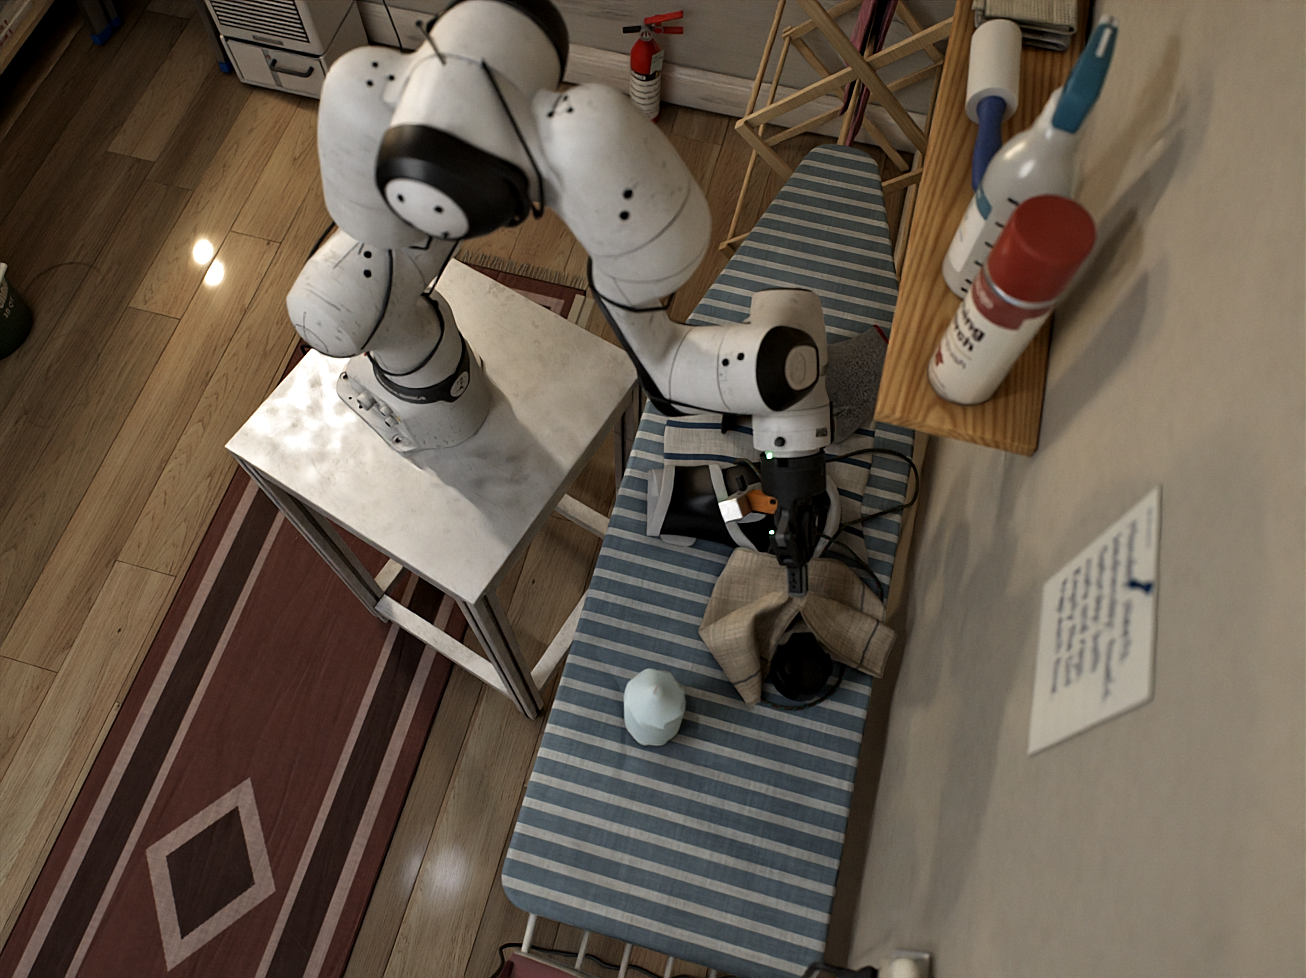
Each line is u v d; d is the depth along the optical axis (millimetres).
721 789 1135
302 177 2626
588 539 2198
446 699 2052
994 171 817
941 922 809
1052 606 731
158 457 2284
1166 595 557
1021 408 892
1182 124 723
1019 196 804
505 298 1436
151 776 1982
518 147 729
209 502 2237
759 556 1206
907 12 2195
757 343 961
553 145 730
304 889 1895
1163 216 714
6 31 2606
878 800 1157
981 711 846
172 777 1981
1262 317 528
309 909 1880
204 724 2025
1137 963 487
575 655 1201
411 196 718
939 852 864
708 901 1086
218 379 2370
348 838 1933
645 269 807
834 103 2583
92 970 1837
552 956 1851
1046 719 686
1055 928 590
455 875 1910
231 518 2214
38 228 2557
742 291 1421
